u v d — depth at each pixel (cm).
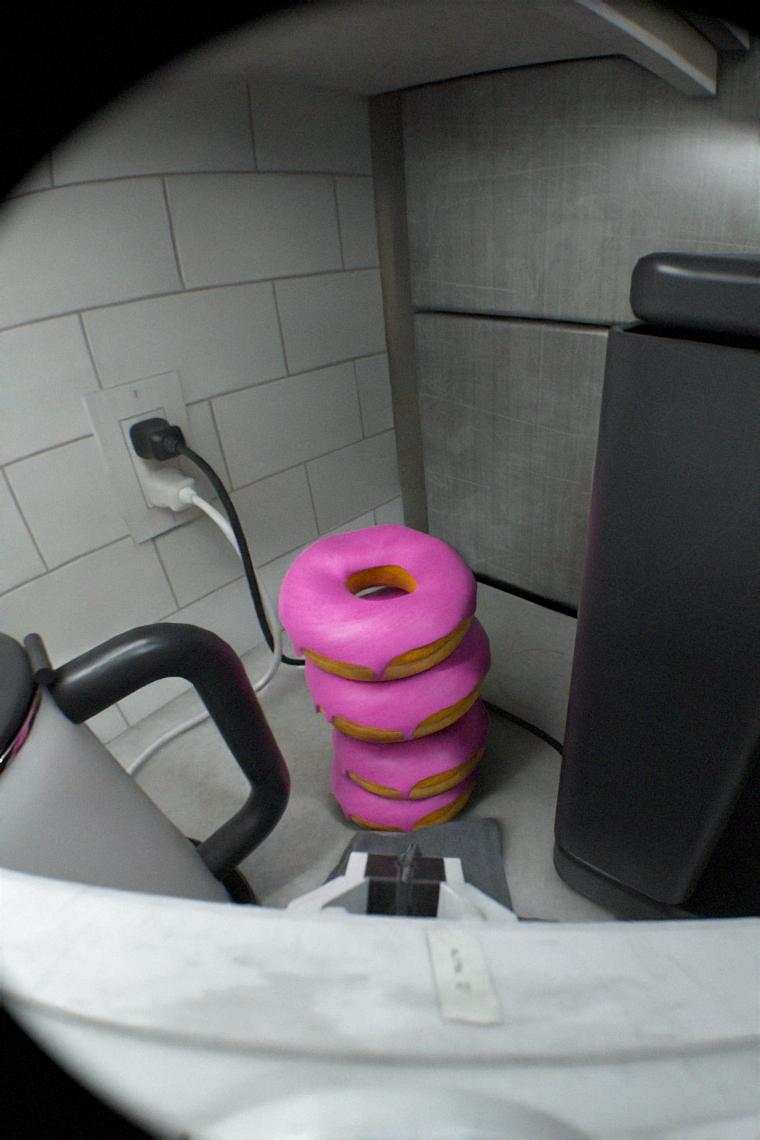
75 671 19.6
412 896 14.1
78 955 7.9
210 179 34.4
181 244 34.7
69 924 8.6
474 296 46.4
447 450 56.7
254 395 43.9
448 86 38.0
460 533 61.5
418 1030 7.7
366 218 46.3
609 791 25.9
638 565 19.0
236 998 7.8
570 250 39.8
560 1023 8.2
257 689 44.2
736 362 14.1
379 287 50.4
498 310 45.8
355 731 28.6
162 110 29.6
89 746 20.2
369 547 29.6
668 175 33.5
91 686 19.7
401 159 47.7
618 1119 6.5
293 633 26.2
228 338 40.3
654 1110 6.7
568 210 38.4
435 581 27.8
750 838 31.5
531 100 35.5
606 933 10.8
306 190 40.7
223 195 35.6
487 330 47.3
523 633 54.3
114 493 37.2
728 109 29.4
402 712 27.4
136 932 8.9
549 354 45.1
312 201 41.5
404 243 51.9
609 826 27.3
